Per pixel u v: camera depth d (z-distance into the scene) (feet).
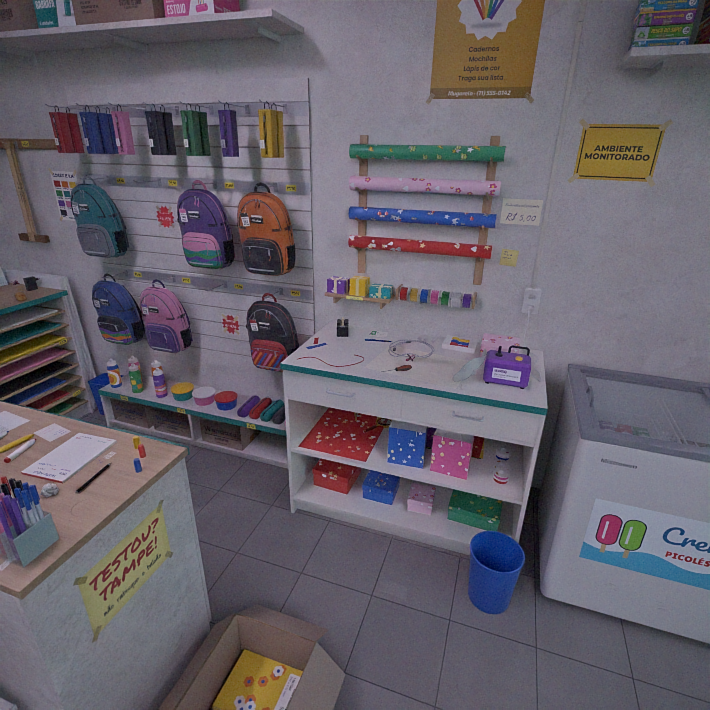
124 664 4.374
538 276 6.937
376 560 7.049
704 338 6.517
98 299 9.087
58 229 9.765
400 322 7.972
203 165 7.995
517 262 6.960
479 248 6.831
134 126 8.155
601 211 6.342
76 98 8.324
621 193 6.185
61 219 9.626
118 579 4.128
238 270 8.579
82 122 7.684
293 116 7.165
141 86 7.816
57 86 8.442
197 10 6.375
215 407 9.291
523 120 6.238
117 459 4.562
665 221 6.142
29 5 7.206
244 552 7.147
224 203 8.142
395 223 7.346
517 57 5.992
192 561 5.213
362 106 6.845
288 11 6.686
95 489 4.155
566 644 5.884
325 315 8.412
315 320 8.523
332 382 6.617
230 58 7.216
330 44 6.668
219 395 9.292
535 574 6.862
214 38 7.098
